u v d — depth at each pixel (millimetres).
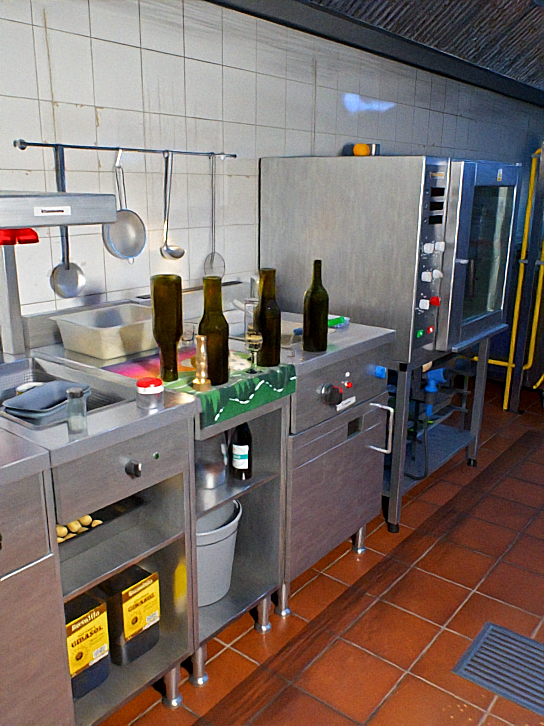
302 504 2035
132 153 2240
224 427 1660
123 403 1502
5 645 1256
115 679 1648
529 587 2332
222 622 1867
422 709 1783
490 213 2695
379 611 2191
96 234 2186
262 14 2589
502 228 2945
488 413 4105
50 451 1244
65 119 2017
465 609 2207
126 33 2132
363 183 2420
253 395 1700
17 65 1866
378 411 2331
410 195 2313
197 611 1750
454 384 4691
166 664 1702
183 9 2297
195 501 1757
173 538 1630
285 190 2648
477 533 2690
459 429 3306
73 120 2039
